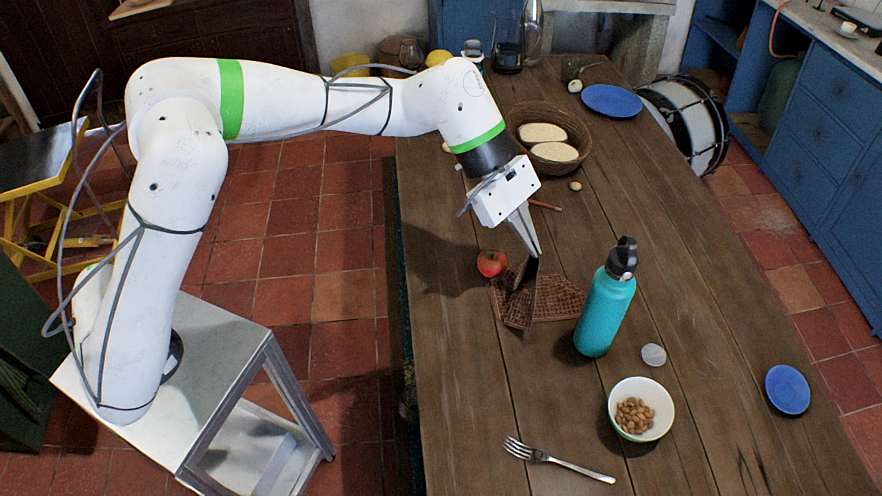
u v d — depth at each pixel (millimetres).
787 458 723
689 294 985
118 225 2141
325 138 2716
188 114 519
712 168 2181
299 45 2378
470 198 787
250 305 1945
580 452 774
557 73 1636
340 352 1791
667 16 2377
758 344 889
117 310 571
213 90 628
